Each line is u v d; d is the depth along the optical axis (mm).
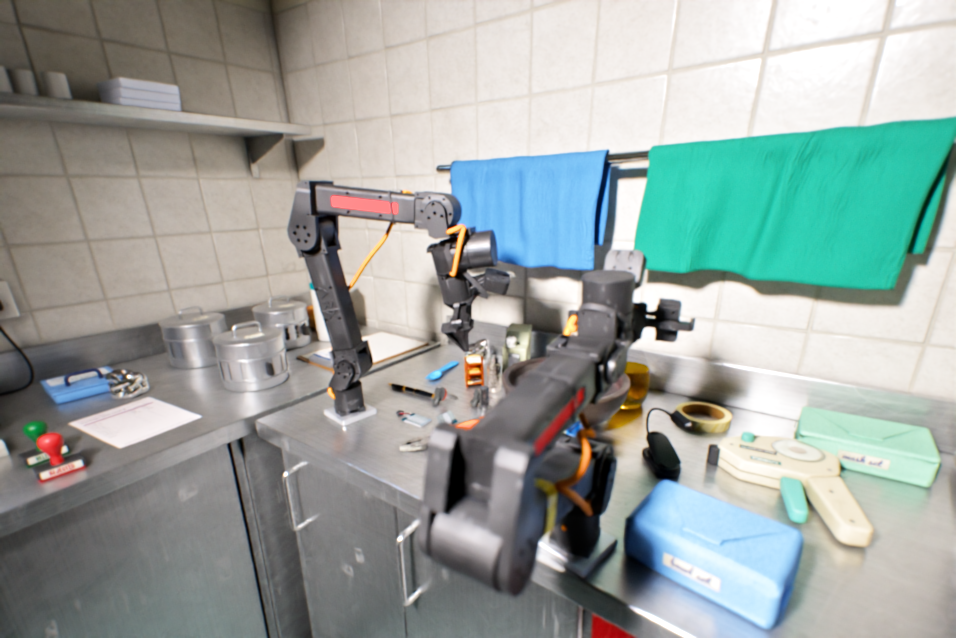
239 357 1133
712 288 1001
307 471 1004
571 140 1089
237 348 1125
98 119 1170
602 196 1019
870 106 796
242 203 1580
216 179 1510
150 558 972
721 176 854
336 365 965
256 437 1096
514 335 1151
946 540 654
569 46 1038
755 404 997
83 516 870
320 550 1072
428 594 857
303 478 1024
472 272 1365
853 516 649
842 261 789
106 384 1184
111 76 1280
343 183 1584
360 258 1643
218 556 1082
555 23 1043
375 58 1357
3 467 884
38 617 852
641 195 1032
